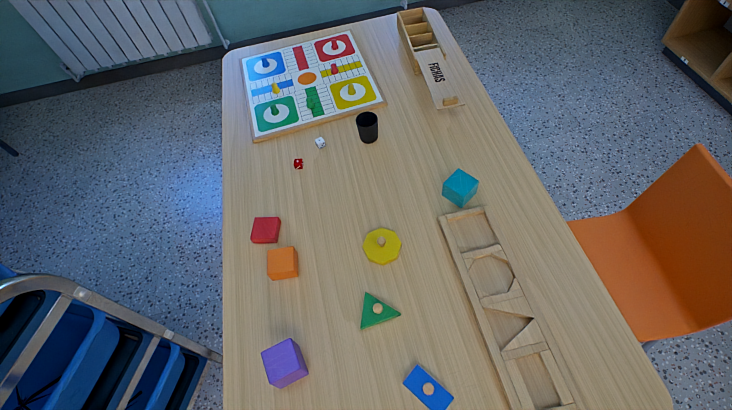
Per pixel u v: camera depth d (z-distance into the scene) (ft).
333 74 3.494
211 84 7.396
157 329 3.010
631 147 5.580
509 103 6.315
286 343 2.047
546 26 7.339
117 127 6.978
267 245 2.618
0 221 6.019
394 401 2.017
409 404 2.002
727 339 4.080
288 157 3.044
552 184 5.368
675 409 3.786
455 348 2.131
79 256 5.504
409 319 2.245
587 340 2.085
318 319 2.299
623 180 5.288
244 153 3.116
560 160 5.580
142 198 5.985
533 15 7.572
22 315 2.248
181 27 6.781
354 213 2.690
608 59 6.657
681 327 2.941
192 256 5.314
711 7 6.004
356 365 2.134
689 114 5.808
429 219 2.602
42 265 5.483
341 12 7.628
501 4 7.889
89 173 6.403
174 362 3.653
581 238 3.433
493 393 1.991
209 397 4.283
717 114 5.754
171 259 5.322
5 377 2.043
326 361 2.162
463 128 3.026
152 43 6.899
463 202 2.561
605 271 3.250
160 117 7.010
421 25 3.655
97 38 6.625
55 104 7.547
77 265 5.423
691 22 6.169
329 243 2.578
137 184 6.158
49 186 6.331
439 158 2.884
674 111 5.870
